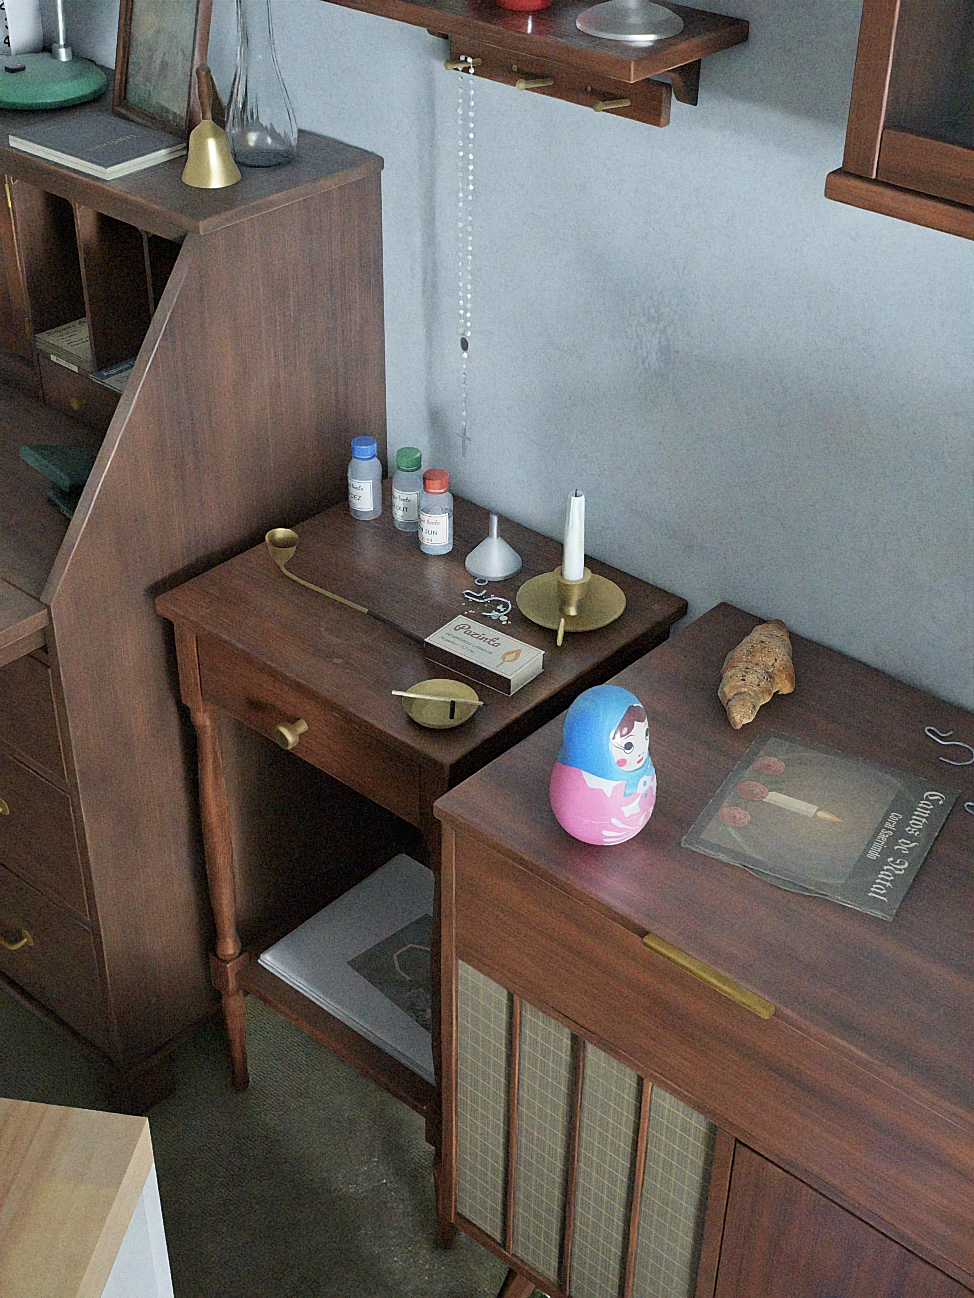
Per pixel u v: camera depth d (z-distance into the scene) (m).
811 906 1.411
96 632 1.808
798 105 1.498
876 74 1.275
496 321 1.849
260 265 1.781
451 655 1.698
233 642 1.744
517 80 1.673
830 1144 1.361
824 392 1.607
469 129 1.759
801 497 1.677
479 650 1.698
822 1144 1.367
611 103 1.576
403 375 1.984
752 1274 1.503
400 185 1.858
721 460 1.724
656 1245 1.596
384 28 1.778
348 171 1.816
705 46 1.457
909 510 1.600
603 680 1.791
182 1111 2.198
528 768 1.552
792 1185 1.413
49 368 2.063
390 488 1.999
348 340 1.926
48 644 1.784
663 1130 1.512
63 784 1.905
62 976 2.130
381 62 1.801
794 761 1.556
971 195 1.266
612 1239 1.641
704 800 1.519
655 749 1.577
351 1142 2.162
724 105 1.547
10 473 1.965
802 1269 1.452
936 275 1.479
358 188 1.845
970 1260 1.310
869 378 1.568
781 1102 1.379
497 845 1.476
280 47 1.890
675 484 1.778
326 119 1.890
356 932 2.130
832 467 1.637
